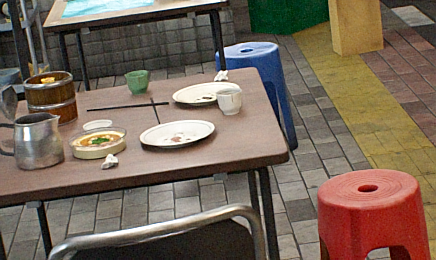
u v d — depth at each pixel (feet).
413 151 14.362
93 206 14.019
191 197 13.849
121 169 7.712
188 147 7.991
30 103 9.015
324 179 13.827
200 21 20.563
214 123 8.490
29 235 13.339
